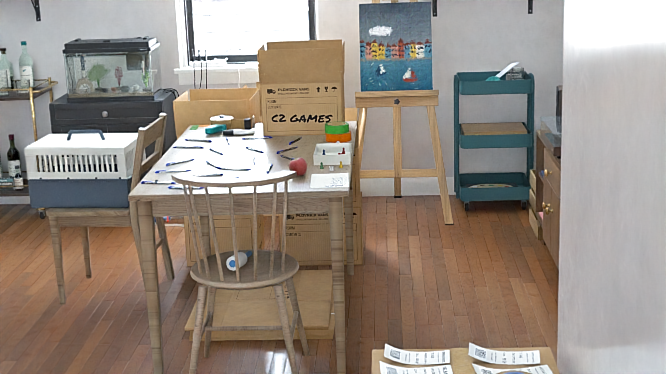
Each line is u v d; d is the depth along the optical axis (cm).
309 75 474.2
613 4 205.6
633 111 190.8
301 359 426.9
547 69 641.8
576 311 253.9
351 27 640.7
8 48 653.3
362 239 547.2
